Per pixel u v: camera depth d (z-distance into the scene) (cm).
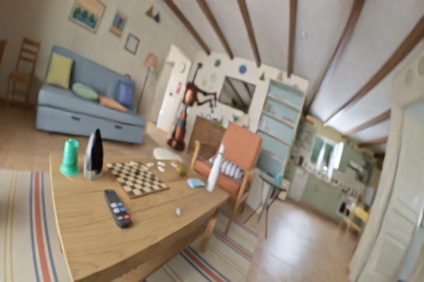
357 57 143.1
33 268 24.2
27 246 27.5
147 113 357.6
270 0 165.9
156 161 101.1
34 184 56.0
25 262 21.6
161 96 582.9
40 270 27.3
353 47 135.9
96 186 45.9
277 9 174.2
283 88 314.5
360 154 353.2
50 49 122.7
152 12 269.7
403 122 85.2
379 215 102.3
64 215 26.9
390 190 96.8
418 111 70.0
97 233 30.8
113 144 203.8
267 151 313.5
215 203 85.4
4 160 36.6
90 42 184.3
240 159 189.5
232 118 379.4
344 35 124.0
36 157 74.3
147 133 376.0
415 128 69.7
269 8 180.6
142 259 43.4
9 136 52.7
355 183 378.1
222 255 112.3
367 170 350.9
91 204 37.5
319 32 162.6
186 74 443.9
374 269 91.4
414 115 76.4
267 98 330.4
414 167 69.8
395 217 84.4
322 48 185.2
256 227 181.7
